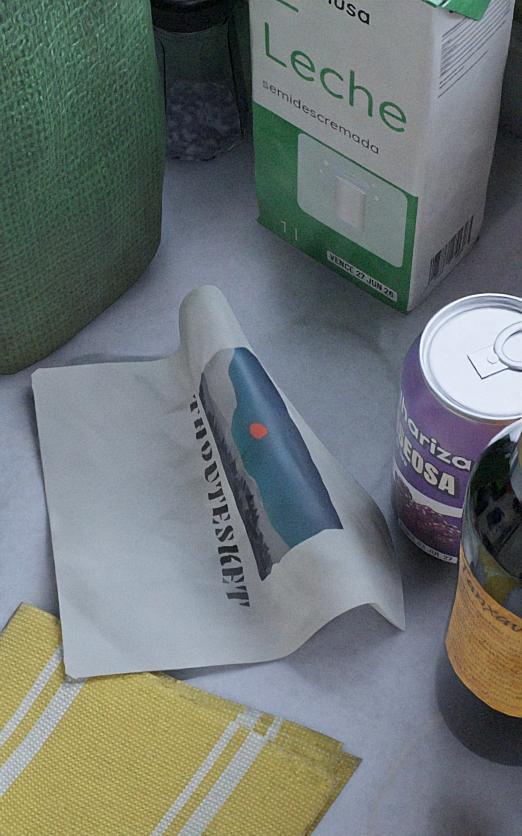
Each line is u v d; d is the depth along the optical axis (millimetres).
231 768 626
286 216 750
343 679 653
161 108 687
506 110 787
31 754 632
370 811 624
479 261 759
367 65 629
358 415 717
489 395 588
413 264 710
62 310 706
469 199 718
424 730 641
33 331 703
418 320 742
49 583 678
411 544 683
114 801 623
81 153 640
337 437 711
